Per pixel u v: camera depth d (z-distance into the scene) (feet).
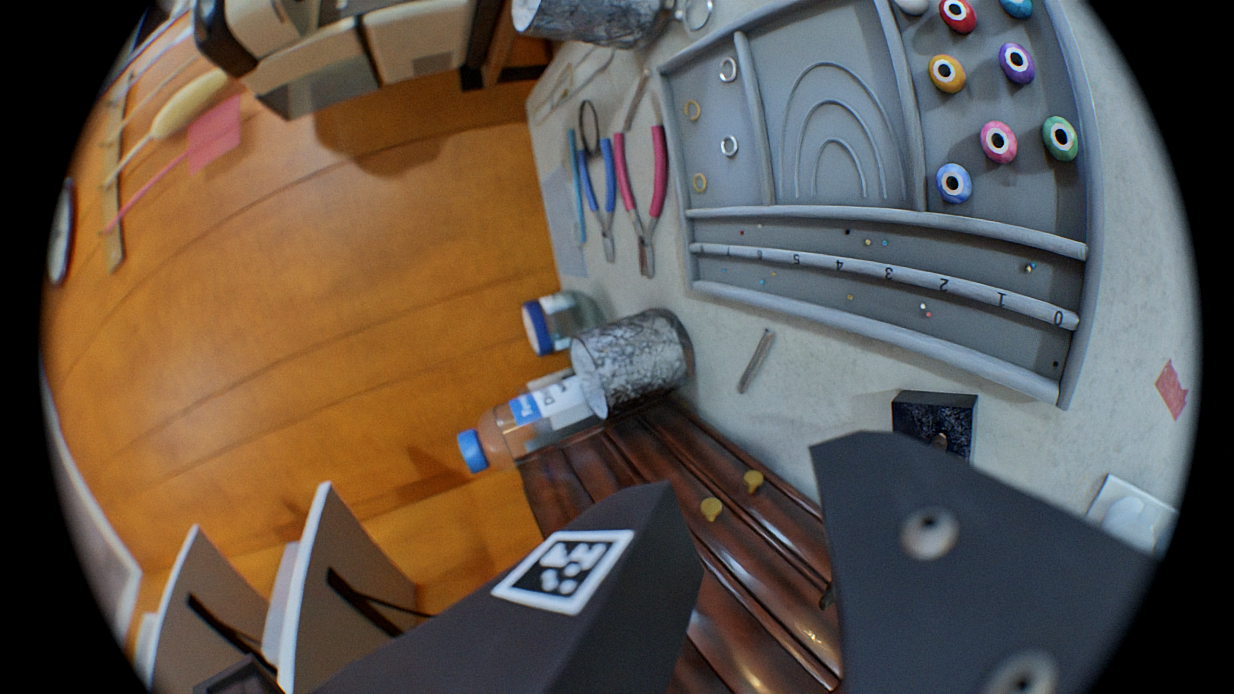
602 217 1.104
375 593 0.899
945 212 0.261
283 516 1.377
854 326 0.416
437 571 1.354
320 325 1.328
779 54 0.355
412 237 1.450
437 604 1.177
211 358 0.992
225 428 1.096
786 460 0.680
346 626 0.622
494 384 1.876
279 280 1.152
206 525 1.012
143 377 0.656
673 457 0.787
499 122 1.464
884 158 0.305
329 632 0.531
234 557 1.142
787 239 0.498
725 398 0.825
